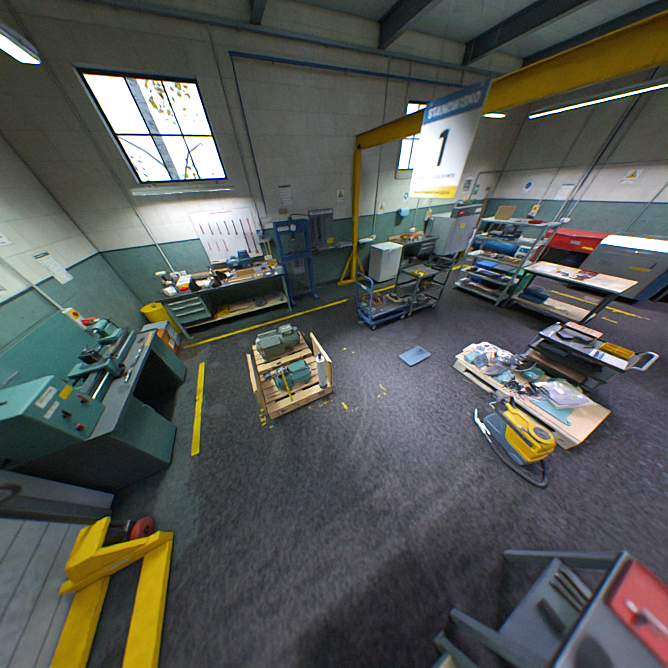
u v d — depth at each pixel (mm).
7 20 1694
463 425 1978
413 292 3355
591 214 4160
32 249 1875
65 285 2079
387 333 3227
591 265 3721
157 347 2288
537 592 885
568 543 1320
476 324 3288
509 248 5196
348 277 5005
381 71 2965
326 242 4167
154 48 2062
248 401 2340
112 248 2800
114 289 2804
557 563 947
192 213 2948
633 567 726
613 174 3785
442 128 1077
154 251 3024
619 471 1614
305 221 3393
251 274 3376
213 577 1288
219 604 1202
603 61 1201
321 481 1671
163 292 2978
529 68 1452
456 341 2980
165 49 2093
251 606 1190
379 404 2214
